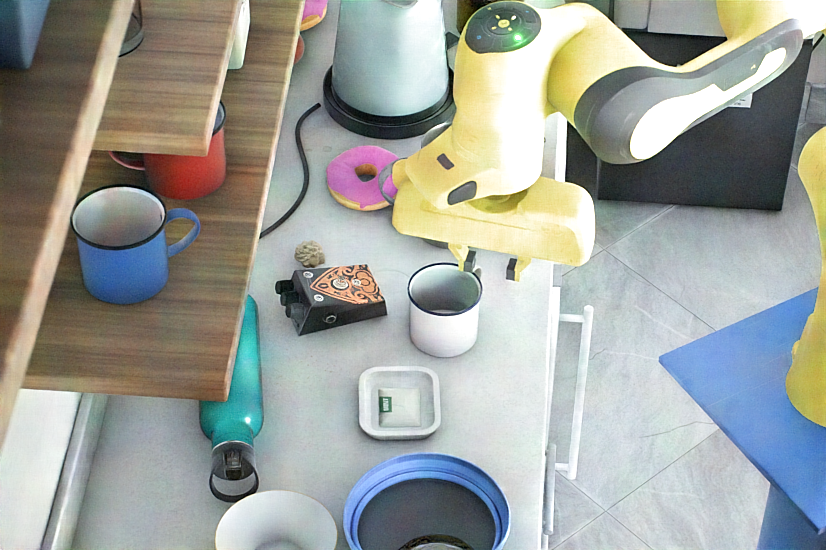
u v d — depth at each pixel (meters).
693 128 3.828
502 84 1.866
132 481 2.281
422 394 2.388
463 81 1.884
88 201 1.910
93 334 1.891
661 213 3.968
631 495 3.460
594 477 3.485
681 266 3.864
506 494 2.291
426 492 2.283
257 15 2.243
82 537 2.223
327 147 2.698
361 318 2.468
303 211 2.608
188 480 2.286
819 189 2.436
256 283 2.512
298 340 2.446
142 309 1.916
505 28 1.864
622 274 3.842
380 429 2.346
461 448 2.336
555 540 3.384
